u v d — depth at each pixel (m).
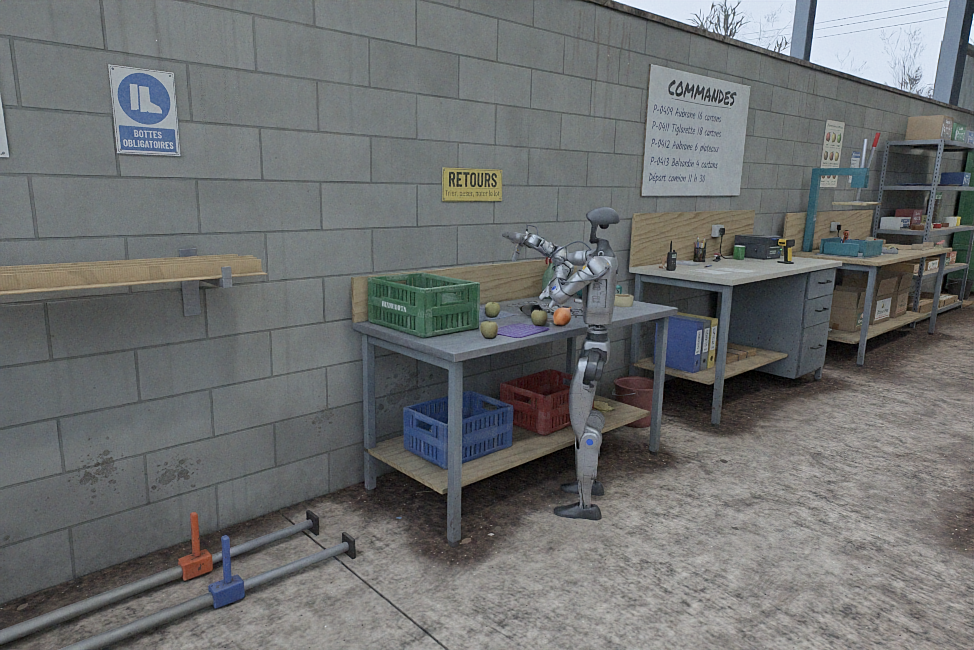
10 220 2.096
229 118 2.488
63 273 1.960
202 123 2.427
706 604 2.302
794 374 4.676
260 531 2.717
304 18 2.622
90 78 2.177
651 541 2.695
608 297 2.705
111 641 2.020
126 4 2.213
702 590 2.381
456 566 2.492
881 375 5.188
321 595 2.308
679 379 4.962
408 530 2.740
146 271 2.108
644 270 4.181
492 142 3.385
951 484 3.298
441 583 2.386
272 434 2.812
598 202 4.042
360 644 2.070
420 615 2.210
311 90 2.687
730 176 5.031
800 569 2.529
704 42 4.532
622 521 2.849
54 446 2.276
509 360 3.731
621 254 4.286
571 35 3.650
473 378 3.562
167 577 2.325
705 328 4.162
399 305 2.720
